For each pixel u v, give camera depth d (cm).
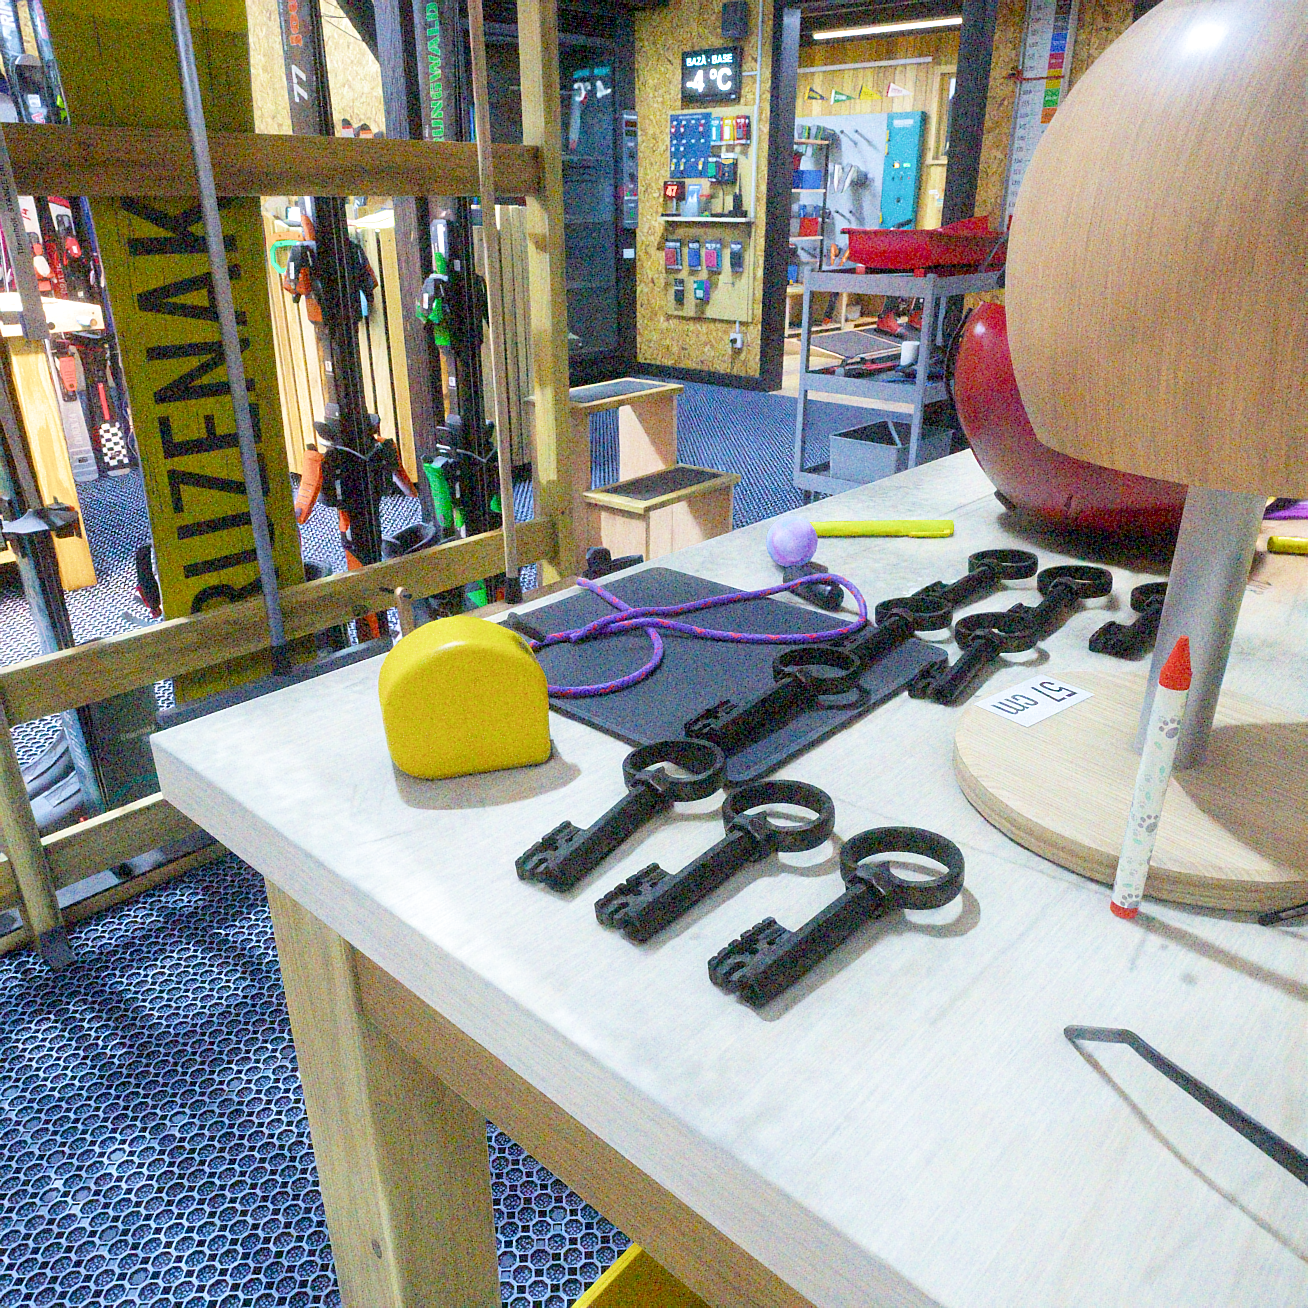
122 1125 140.5
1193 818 41.0
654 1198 39.1
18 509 158.4
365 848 42.3
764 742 49.6
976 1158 28.7
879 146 1033.9
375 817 44.4
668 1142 30.9
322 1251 124.3
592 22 632.3
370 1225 59.8
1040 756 45.6
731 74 607.6
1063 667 58.5
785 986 34.9
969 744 46.6
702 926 37.8
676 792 44.2
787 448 518.5
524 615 64.6
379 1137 56.0
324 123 178.2
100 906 182.4
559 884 39.6
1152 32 34.4
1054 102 500.3
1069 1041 32.6
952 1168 28.4
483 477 223.6
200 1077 148.8
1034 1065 31.7
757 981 33.5
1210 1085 31.0
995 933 37.4
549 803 45.4
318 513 411.8
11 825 161.2
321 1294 118.9
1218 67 31.8
